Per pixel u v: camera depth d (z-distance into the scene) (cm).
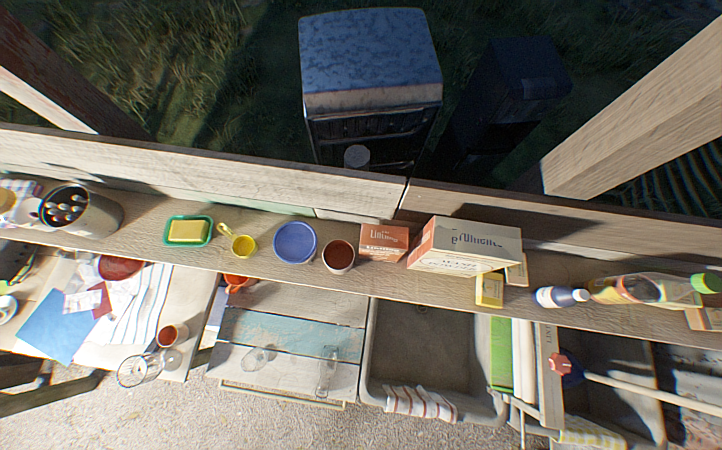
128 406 170.1
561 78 120.9
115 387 173.4
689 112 27.6
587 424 107.6
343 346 111.9
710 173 217.2
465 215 56.5
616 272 69.3
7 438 164.7
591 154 38.2
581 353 139.8
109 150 53.0
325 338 112.9
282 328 114.1
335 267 69.6
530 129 146.8
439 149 207.2
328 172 48.8
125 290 110.7
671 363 112.5
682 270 68.7
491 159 169.1
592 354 134.8
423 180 48.3
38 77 41.3
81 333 105.4
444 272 66.7
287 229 63.7
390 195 52.8
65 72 44.6
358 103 131.5
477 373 126.4
